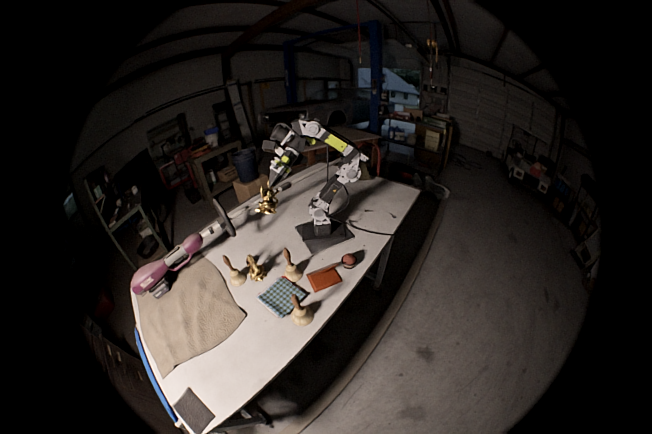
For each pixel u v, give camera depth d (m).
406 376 0.957
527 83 2.332
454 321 1.220
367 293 1.529
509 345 0.879
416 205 2.499
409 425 0.648
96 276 1.349
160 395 0.265
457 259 1.721
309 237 0.928
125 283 1.428
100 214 0.810
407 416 0.710
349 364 1.050
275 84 5.152
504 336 0.966
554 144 2.717
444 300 1.390
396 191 1.284
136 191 1.533
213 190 2.612
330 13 2.299
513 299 1.210
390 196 1.233
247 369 0.467
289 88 4.903
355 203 1.177
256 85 4.644
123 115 1.765
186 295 0.666
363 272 0.780
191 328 0.545
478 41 1.951
